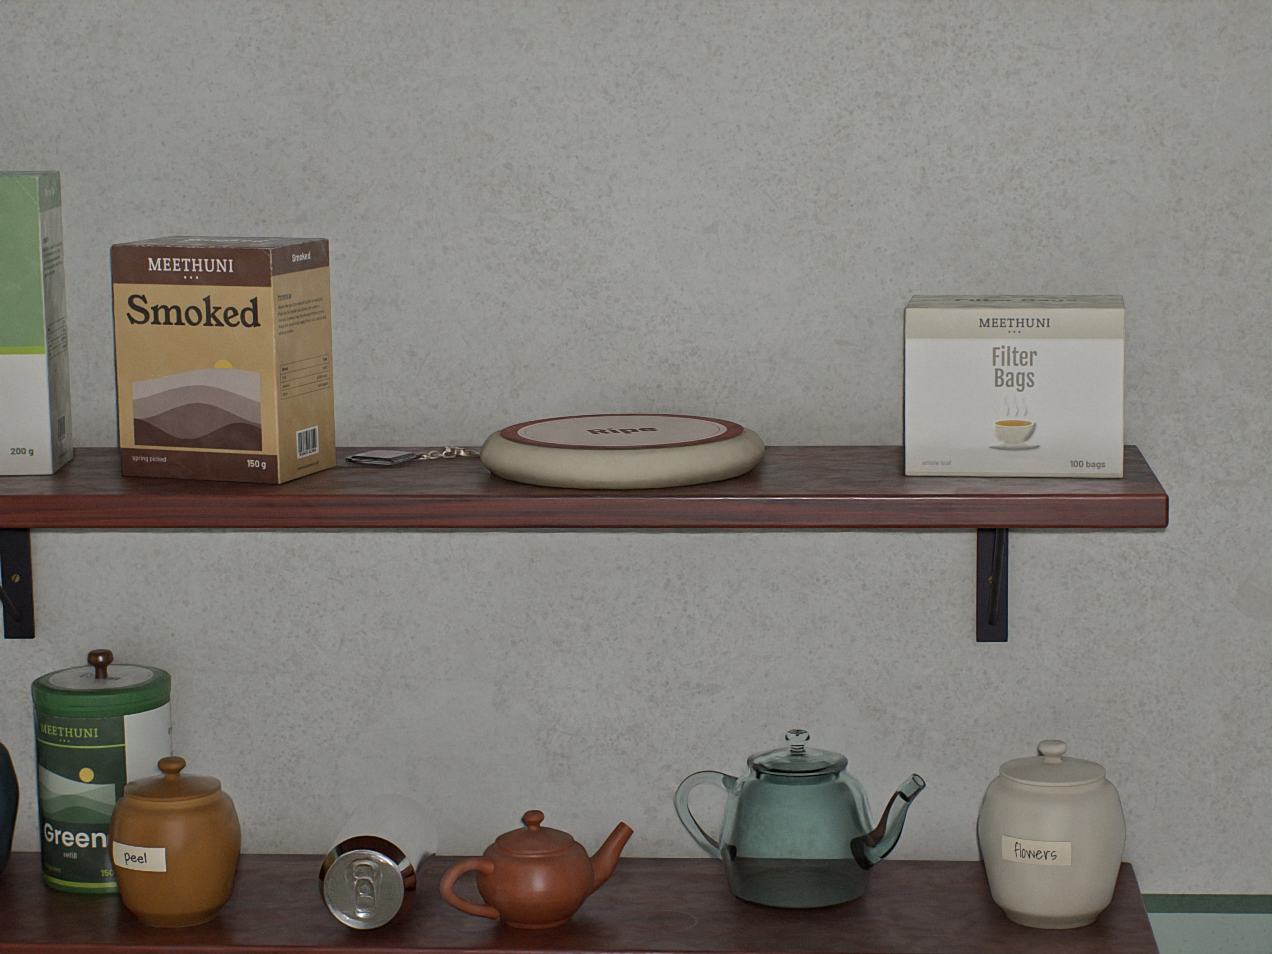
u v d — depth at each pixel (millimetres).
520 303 1978
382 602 2021
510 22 1948
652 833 2032
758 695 2010
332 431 1899
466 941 1848
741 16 1934
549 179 1963
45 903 1942
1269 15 1905
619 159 1957
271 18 1961
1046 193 1936
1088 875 1837
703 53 1940
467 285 1979
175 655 2040
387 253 1980
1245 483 1957
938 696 1999
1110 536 1971
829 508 1767
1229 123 1919
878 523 1766
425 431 1999
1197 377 1948
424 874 1903
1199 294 1939
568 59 1948
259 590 2027
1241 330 1940
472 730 2031
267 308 1817
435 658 2025
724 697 2012
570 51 1947
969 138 1935
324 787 2047
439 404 1995
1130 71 1919
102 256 1997
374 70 1961
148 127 1980
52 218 1900
